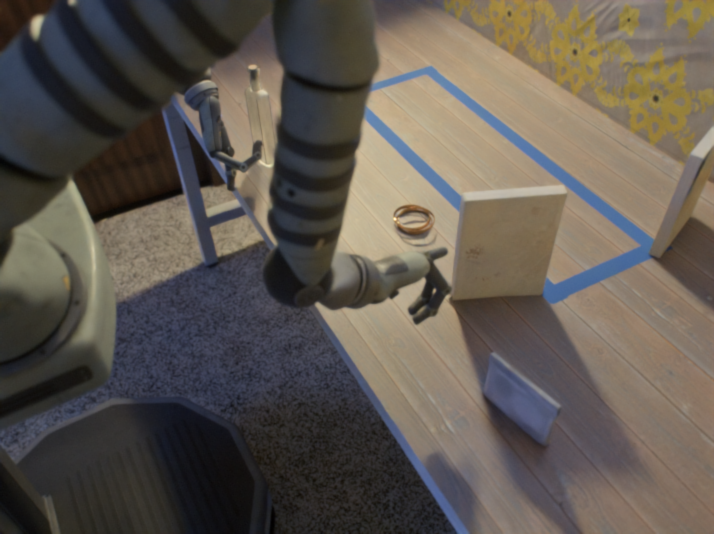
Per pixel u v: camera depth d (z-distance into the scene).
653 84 1.303
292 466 1.725
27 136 0.475
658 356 0.975
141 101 0.480
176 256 2.309
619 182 1.274
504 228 0.958
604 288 1.074
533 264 1.019
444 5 1.830
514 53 1.638
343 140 0.569
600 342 0.995
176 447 1.482
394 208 1.232
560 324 1.022
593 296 1.062
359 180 1.296
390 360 0.978
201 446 1.482
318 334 2.043
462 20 1.781
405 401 0.926
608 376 0.950
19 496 1.205
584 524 0.798
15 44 0.468
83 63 0.451
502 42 1.665
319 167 0.579
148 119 2.335
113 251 2.334
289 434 1.793
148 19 0.443
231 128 1.438
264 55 1.678
